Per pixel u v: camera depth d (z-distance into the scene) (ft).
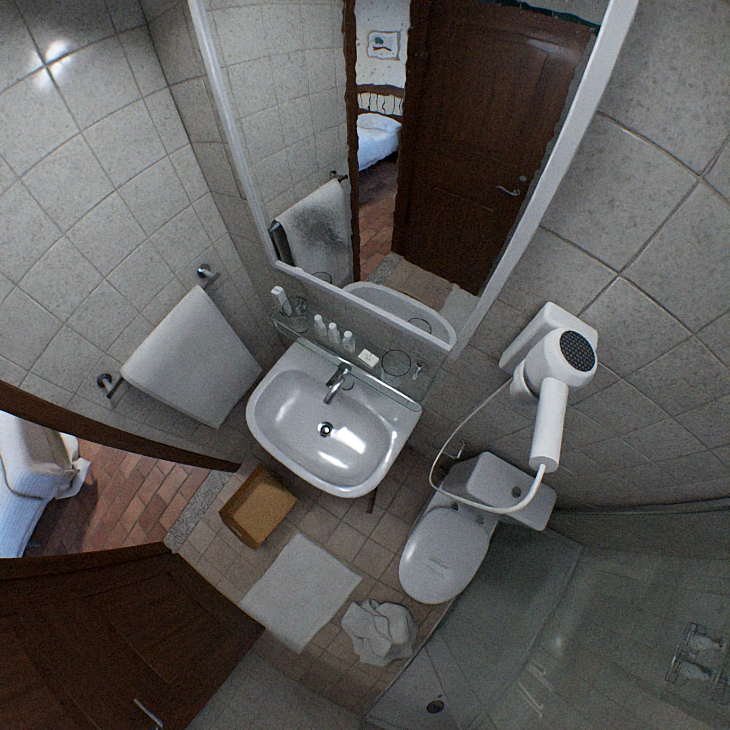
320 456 3.263
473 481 2.810
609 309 0.933
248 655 3.378
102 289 1.563
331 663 3.511
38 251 0.973
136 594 2.566
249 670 2.998
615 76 0.316
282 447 3.128
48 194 0.858
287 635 3.761
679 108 0.252
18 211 0.732
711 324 0.581
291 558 4.510
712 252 0.441
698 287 0.555
